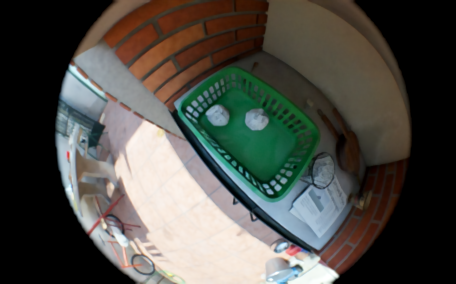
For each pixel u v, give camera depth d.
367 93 0.128
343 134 0.254
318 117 0.311
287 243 0.423
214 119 0.264
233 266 0.373
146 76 0.200
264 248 0.454
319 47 0.206
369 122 0.164
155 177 0.669
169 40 0.159
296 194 0.240
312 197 0.219
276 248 0.435
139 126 0.824
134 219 0.490
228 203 0.613
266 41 0.378
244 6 0.164
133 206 0.550
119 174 0.654
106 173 0.488
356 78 0.147
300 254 0.349
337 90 0.266
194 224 0.553
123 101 0.180
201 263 0.378
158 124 0.380
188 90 0.366
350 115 0.260
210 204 0.612
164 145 0.752
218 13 0.161
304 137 0.242
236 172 0.178
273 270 0.224
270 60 0.409
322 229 0.164
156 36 0.123
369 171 0.178
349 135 0.220
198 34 0.199
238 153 0.283
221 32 0.247
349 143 0.213
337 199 0.197
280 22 0.233
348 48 0.101
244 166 0.272
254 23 0.256
